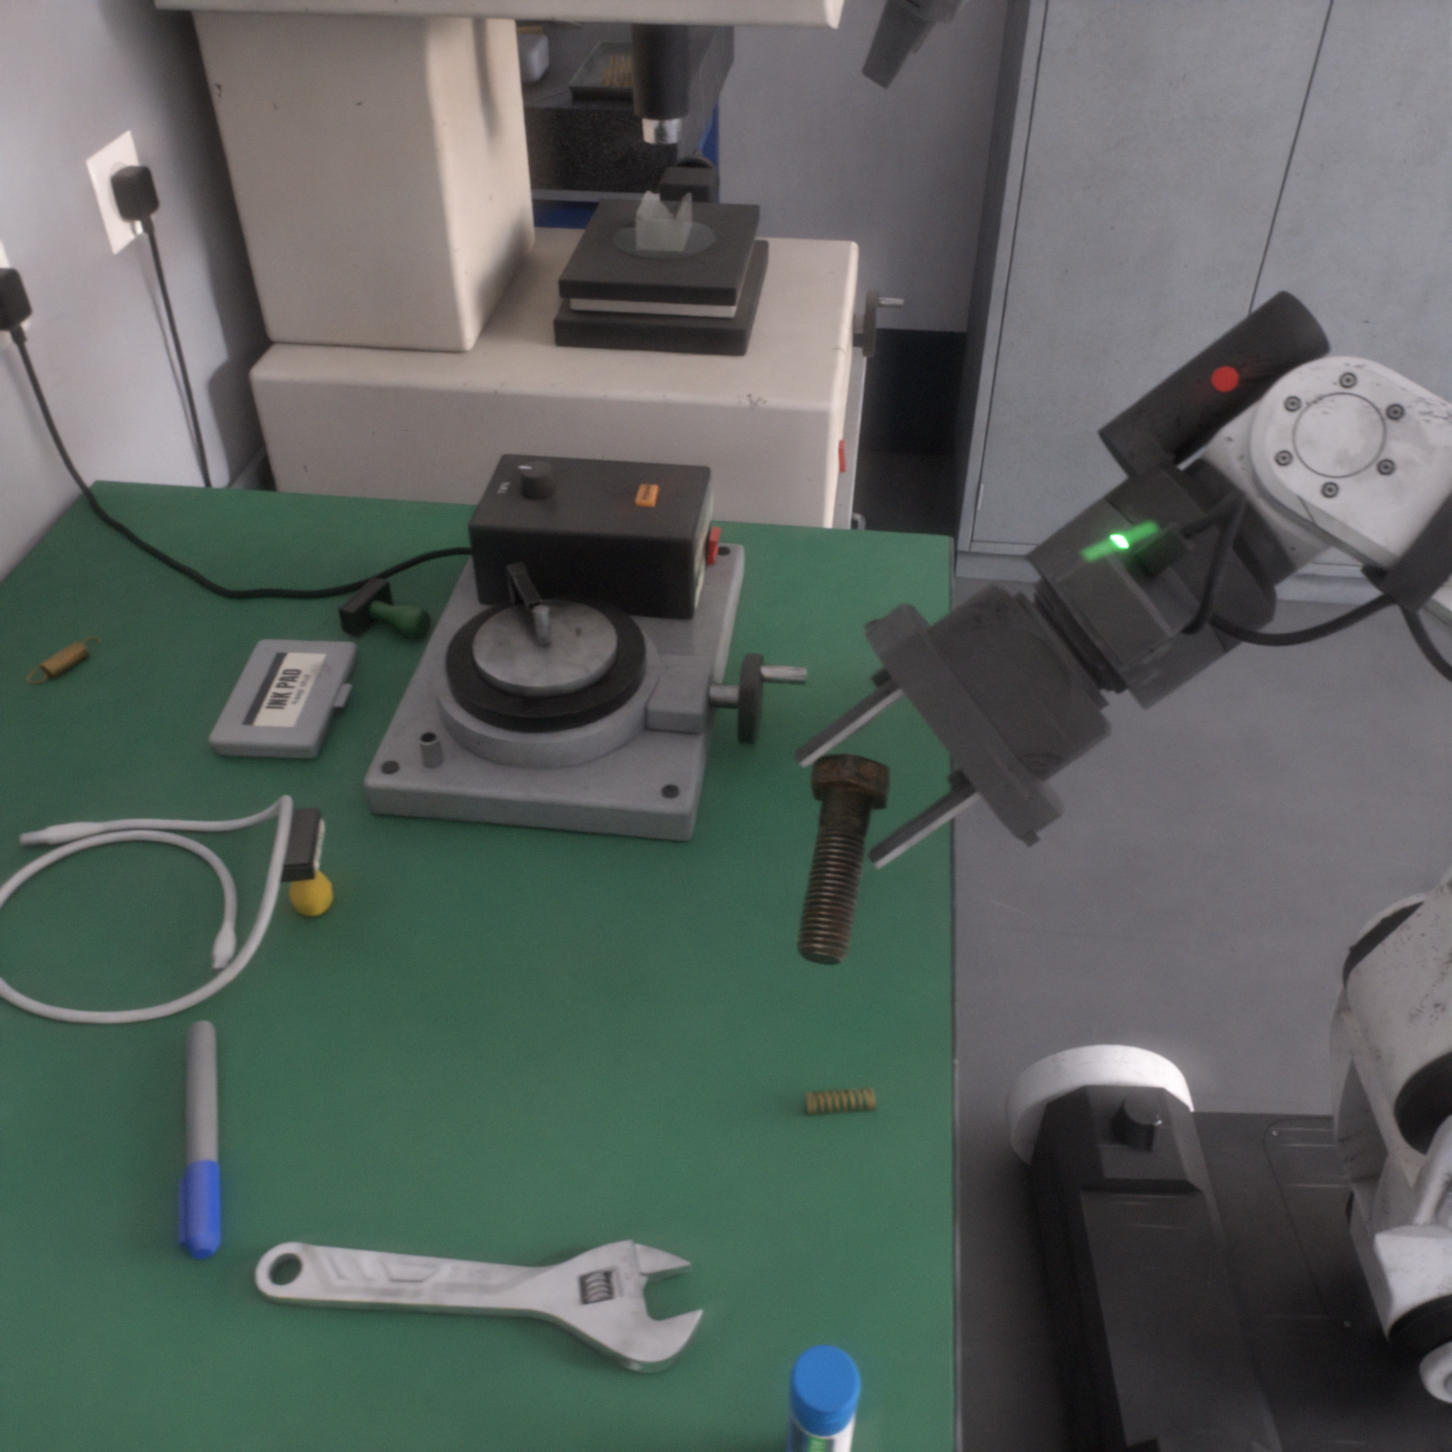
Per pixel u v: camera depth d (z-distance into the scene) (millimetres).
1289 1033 1706
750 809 874
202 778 899
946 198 2460
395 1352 612
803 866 836
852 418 1639
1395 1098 931
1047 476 2287
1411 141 1880
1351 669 2258
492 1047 736
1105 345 2126
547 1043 738
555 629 897
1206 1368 1204
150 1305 629
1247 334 578
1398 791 2037
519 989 766
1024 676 595
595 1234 654
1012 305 2103
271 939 794
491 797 846
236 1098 713
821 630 1019
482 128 1367
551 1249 648
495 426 1373
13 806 879
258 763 910
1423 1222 956
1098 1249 1288
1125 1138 1346
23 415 1104
